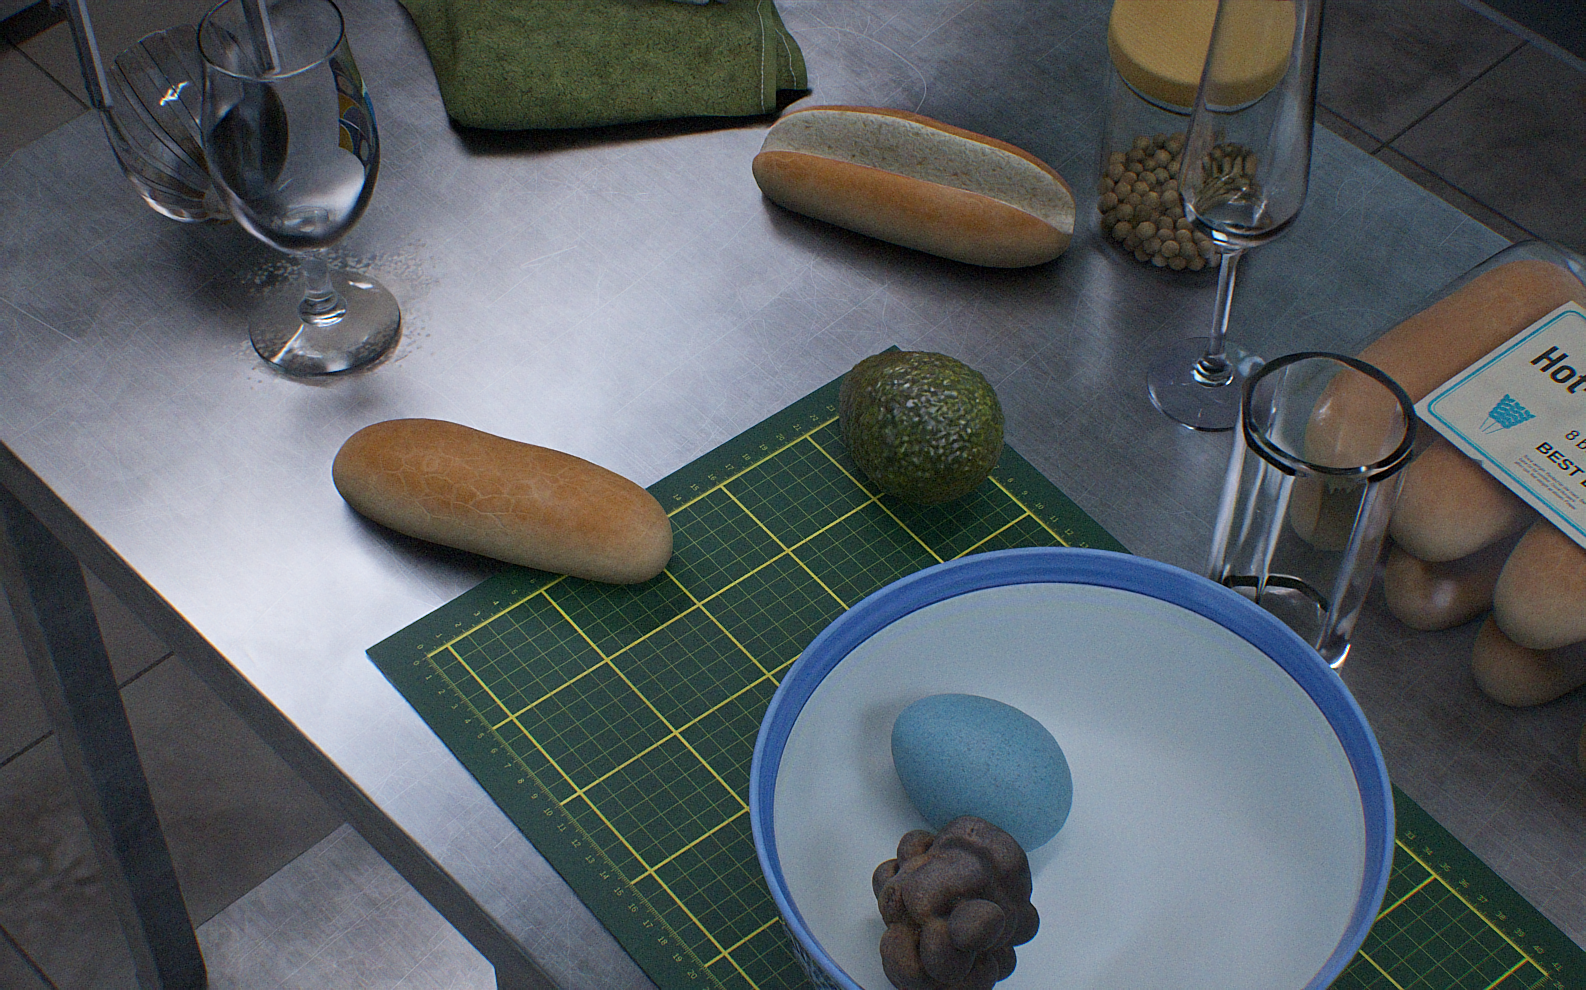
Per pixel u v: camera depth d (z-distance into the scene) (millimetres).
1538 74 2833
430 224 1402
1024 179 1373
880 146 1392
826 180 1366
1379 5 2906
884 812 1134
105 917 2192
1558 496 1160
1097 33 1494
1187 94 1277
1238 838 1123
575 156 1434
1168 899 1113
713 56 1450
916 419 1212
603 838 1157
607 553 1220
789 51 1463
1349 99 2810
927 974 1031
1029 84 1468
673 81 1444
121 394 1327
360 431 1267
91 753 1696
